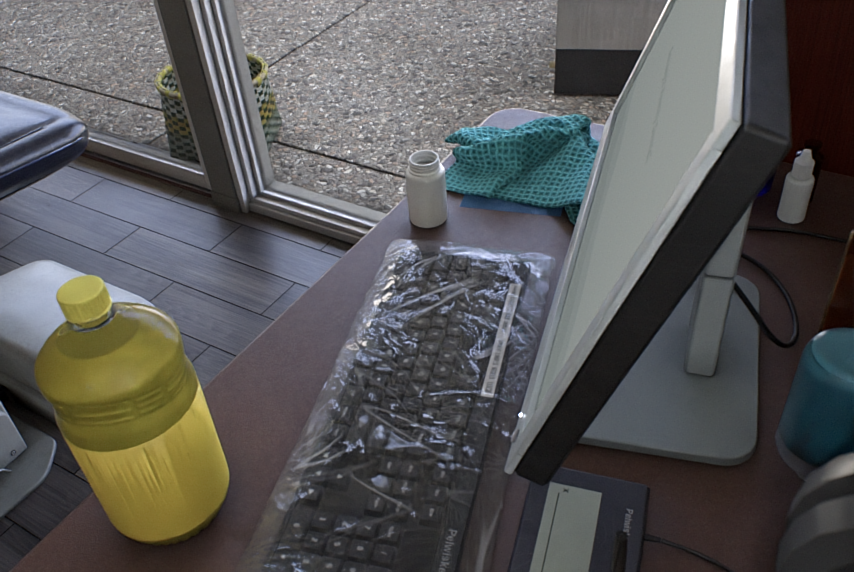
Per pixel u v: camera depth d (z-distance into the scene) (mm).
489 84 3143
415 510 679
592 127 1153
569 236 967
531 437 555
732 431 717
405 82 3212
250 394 813
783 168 1039
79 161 2933
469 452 714
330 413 762
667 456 712
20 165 1650
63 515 1774
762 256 912
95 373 562
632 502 666
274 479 732
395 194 2621
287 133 2976
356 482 705
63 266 2262
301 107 3120
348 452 730
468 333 835
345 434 737
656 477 702
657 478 701
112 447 590
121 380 565
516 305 855
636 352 477
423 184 960
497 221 1002
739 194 394
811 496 244
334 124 3001
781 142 373
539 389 617
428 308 853
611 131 893
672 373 773
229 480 735
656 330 465
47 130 1727
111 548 691
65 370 565
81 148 1785
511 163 1058
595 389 507
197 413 632
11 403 2043
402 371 787
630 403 749
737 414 730
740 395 747
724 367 774
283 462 745
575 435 540
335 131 2961
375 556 638
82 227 2612
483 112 2981
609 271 541
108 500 640
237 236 2512
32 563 686
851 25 963
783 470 698
